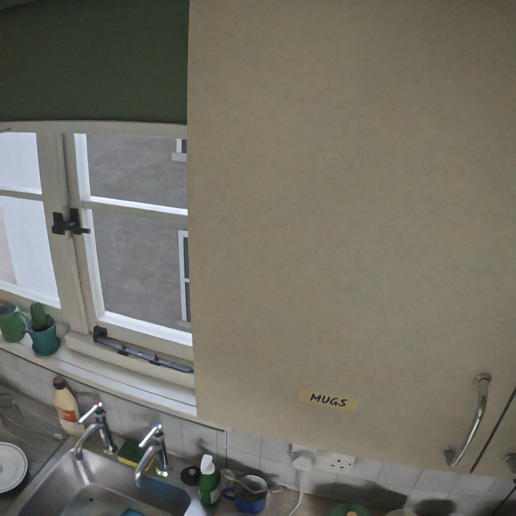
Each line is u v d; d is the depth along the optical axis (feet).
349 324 1.530
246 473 3.620
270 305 1.597
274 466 3.459
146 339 3.773
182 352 3.699
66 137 3.155
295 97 1.260
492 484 2.873
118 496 3.835
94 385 3.604
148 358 3.670
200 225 1.547
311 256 1.466
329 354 1.610
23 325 4.042
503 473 1.611
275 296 1.575
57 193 3.337
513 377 1.410
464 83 1.085
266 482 3.322
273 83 1.261
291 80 1.241
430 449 1.667
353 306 1.496
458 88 1.097
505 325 1.342
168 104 2.250
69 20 2.198
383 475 3.143
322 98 1.237
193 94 1.350
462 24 1.012
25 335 4.068
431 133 1.179
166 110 2.268
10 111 2.593
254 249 1.521
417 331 1.459
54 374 3.912
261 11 1.172
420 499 3.159
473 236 1.262
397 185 1.278
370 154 1.265
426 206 1.275
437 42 1.060
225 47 1.253
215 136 1.390
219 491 3.383
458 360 1.454
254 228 1.487
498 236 1.234
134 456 3.633
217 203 1.490
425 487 3.080
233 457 3.565
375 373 1.584
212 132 1.387
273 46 1.211
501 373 1.419
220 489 3.419
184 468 3.683
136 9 2.067
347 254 1.423
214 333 1.735
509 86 1.041
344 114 1.238
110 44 2.189
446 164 1.202
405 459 1.731
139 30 2.109
